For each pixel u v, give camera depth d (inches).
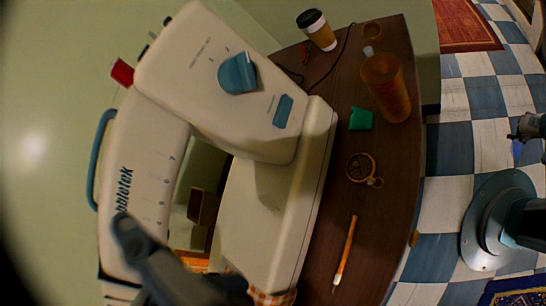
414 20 17.32
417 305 13.24
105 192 2.54
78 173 4.67
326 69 15.99
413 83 10.38
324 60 16.78
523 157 13.48
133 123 3.95
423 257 20.49
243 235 8.71
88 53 5.92
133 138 3.90
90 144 6.67
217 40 6.13
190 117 5.52
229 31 6.56
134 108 4.00
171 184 4.94
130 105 3.90
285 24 24.03
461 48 33.38
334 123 11.79
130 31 10.09
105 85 8.44
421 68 24.16
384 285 5.48
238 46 6.94
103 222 2.00
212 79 6.01
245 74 5.99
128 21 9.55
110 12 7.07
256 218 8.84
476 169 22.16
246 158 11.22
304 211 8.82
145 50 4.87
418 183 7.71
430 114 33.86
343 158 11.11
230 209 10.37
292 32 25.26
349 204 9.41
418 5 15.15
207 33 5.75
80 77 5.47
